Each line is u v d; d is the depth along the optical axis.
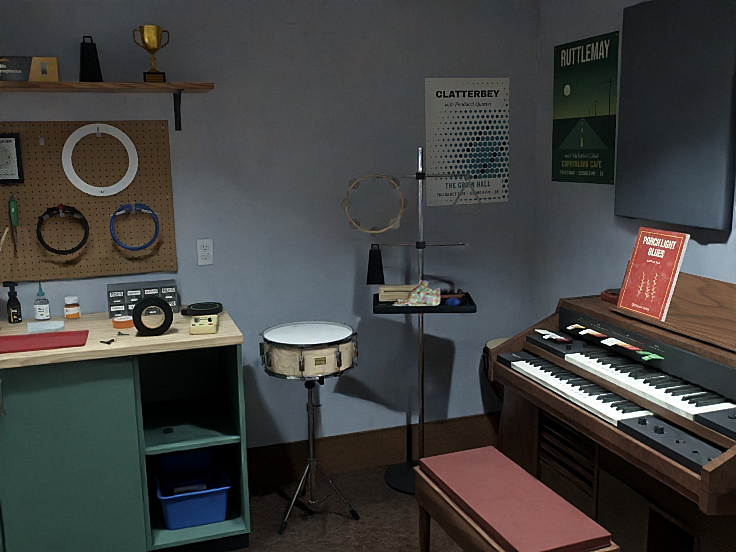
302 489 3.238
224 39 3.011
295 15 3.087
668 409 2.106
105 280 3.018
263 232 3.196
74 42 2.836
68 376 2.478
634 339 2.462
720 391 2.120
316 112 3.183
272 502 3.221
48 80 2.664
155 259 3.056
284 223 3.219
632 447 2.062
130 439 2.581
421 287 3.115
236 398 2.773
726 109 2.380
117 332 2.689
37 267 2.915
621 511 2.499
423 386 3.335
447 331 3.566
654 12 2.655
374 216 3.348
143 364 3.102
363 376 3.462
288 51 3.102
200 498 2.795
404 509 3.141
